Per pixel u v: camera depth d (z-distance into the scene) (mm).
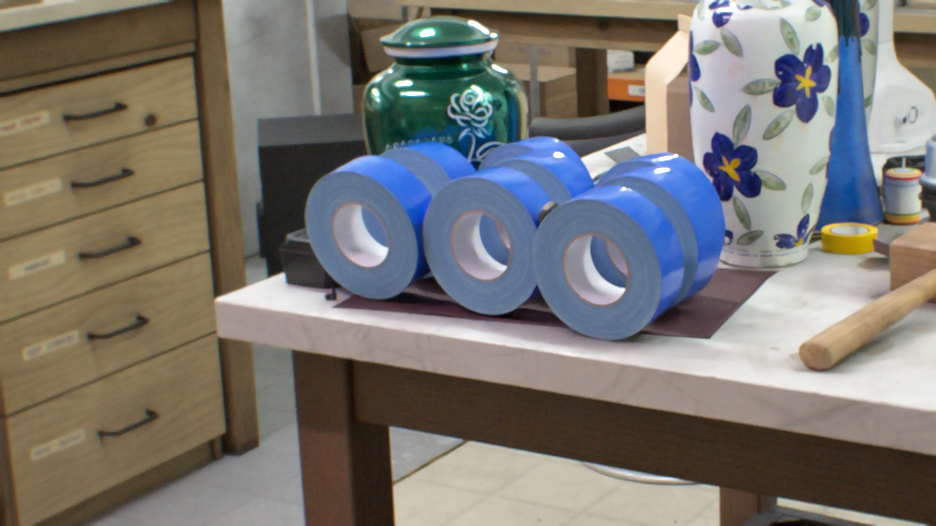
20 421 3240
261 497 3545
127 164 3396
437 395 1812
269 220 4408
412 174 1788
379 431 1914
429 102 1895
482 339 1696
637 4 4302
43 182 3222
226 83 3590
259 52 5194
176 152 3506
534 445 1770
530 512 3444
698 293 1820
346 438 1872
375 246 1845
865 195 2033
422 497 3526
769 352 1639
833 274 1877
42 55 3186
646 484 3562
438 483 3592
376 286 1813
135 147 3409
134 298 3452
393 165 1788
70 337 3321
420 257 1776
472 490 3554
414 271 1780
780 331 1697
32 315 3236
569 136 3501
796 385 1552
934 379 1559
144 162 3434
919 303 1698
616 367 1628
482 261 1782
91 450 3400
